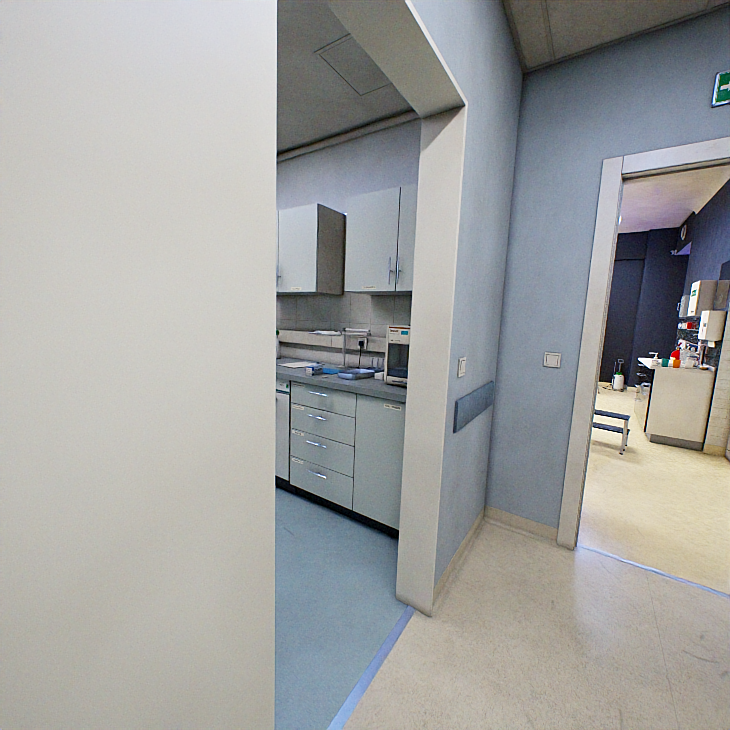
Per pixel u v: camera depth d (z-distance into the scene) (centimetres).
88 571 27.4
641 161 165.9
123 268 28.0
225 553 41.9
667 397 377.1
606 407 544.5
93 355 26.4
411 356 143.8
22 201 21.9
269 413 47.8
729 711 117.7
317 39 173.3
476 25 126.0
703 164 156.3
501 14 148.7
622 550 199.9
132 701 32.0
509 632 144.5
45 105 22.5
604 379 722.4
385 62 103.7
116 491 28.9
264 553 49.5
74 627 26.8
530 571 180.2
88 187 25.2
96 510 27.6
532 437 205.2
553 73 183.4
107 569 28.8
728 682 127.4
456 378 149.4
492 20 139.9
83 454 26.4
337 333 242.8
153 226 30.0
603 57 171.2
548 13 153.8
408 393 146.2
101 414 27.3
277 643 135.8
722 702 120.5
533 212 194.4
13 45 20.9
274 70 42.8
